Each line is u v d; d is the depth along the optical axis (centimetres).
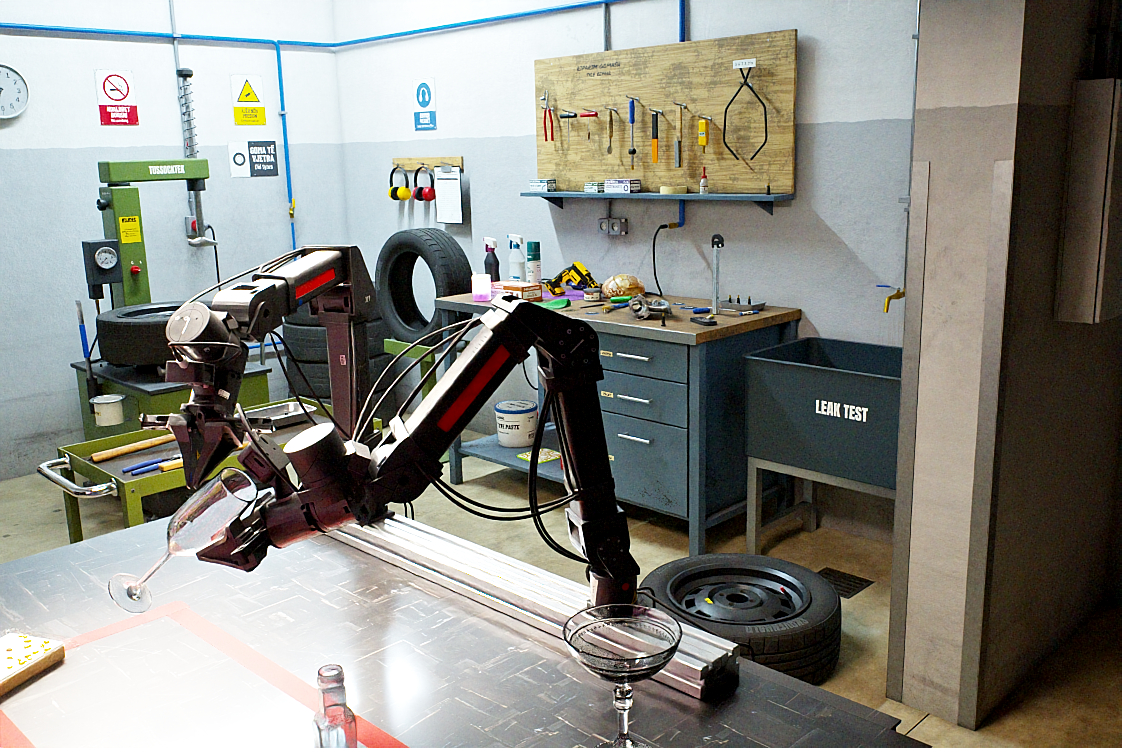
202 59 547.5
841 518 408.5
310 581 153.5
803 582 318.0
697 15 416.7
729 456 391.7
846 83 375.1
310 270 145.9
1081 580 319.2
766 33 389.7
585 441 121.8
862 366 384.5
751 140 402.7
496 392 550.7
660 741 109.7
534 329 115.0
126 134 524.3
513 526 424.3
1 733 114.6
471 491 469.6
